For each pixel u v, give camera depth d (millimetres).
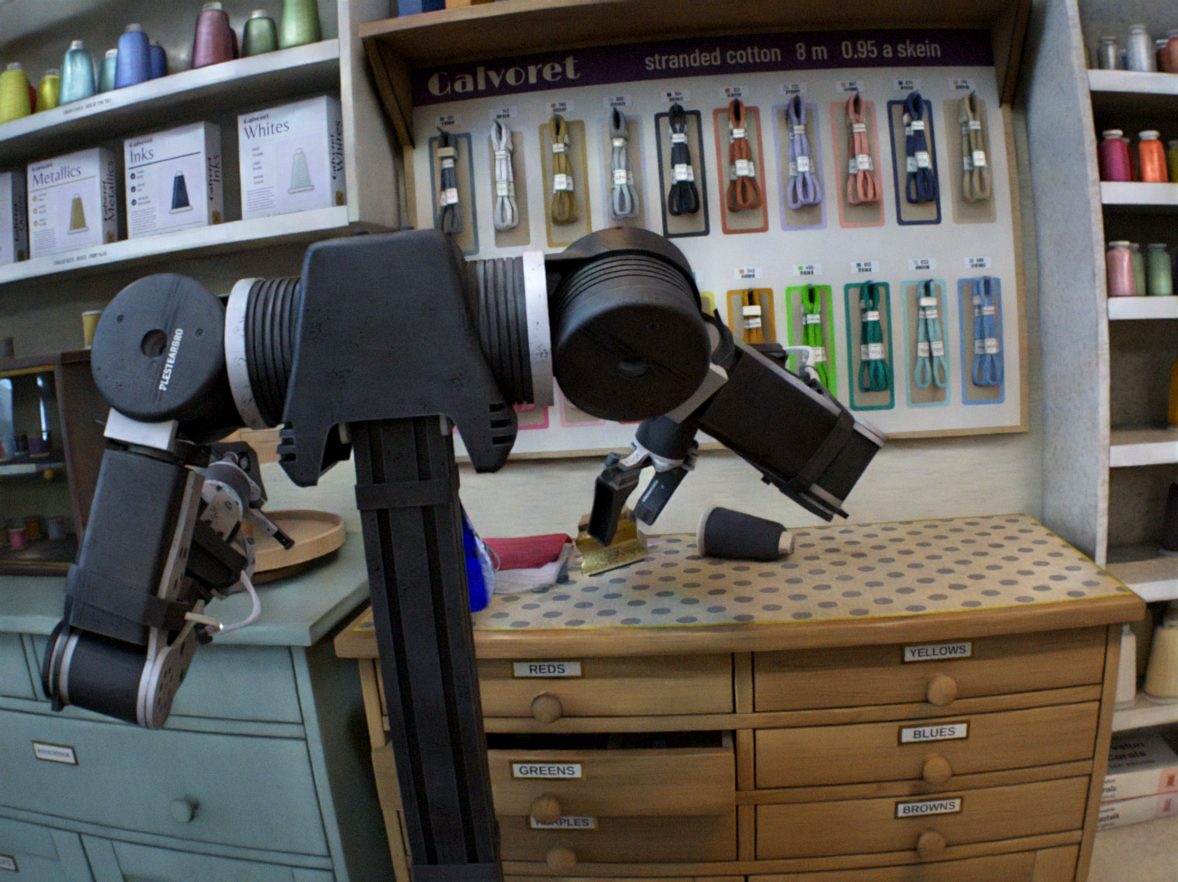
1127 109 1078
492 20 1093
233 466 840
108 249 1190
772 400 643
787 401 648
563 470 1330
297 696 971
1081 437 1080
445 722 615
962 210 1186
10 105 1200
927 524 1235
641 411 609
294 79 1199
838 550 1150
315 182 1196
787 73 1190
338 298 549
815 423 662
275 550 1070
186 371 553
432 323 555
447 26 1098
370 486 589
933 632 874
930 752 910
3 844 1084
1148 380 1194
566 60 1224
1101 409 1017
